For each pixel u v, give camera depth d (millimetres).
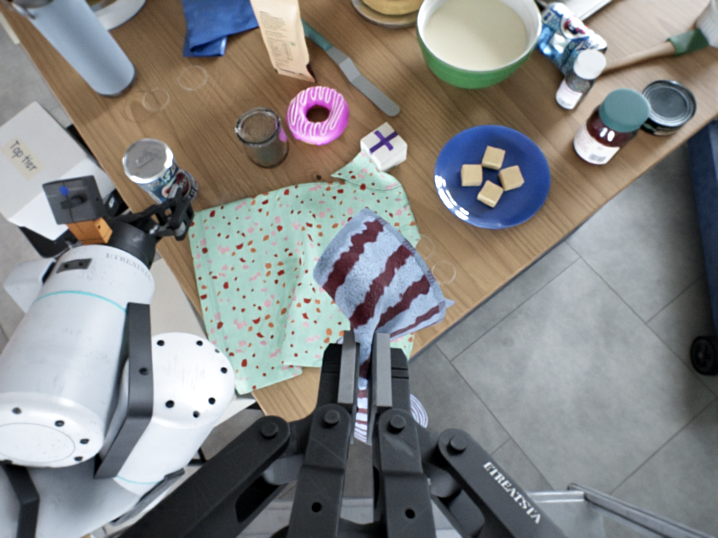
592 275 1607
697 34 787
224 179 767
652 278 1592
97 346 392
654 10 814
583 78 733
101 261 454
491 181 732
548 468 1443
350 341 173
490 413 1498
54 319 391
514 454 1460
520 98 779
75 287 422
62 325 387
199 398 410
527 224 715
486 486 129
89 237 481
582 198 722
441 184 725
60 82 842
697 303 1560
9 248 1763
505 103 778
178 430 396
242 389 676
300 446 140
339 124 746
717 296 1458
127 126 807
